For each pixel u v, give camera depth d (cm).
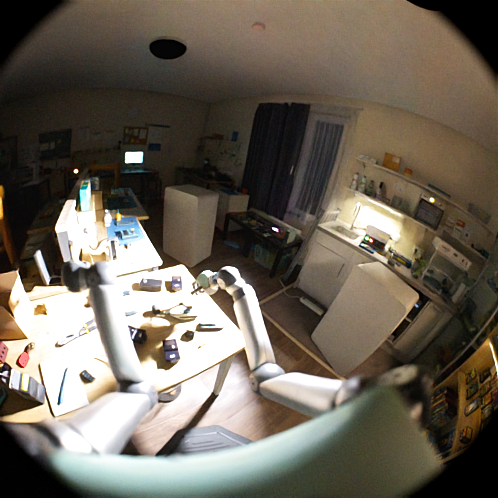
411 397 10.6
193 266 223.1
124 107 259.4
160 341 57.8
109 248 75.3
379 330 95.6
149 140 336.4
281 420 86.0
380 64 74.7
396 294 91.2
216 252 263.2
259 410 92.2
